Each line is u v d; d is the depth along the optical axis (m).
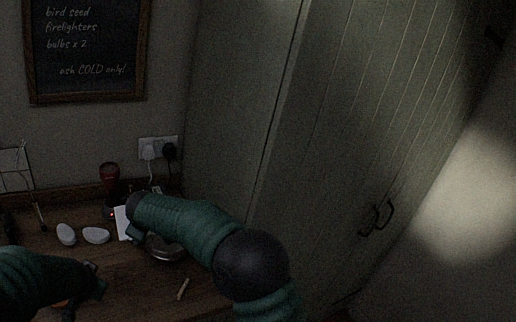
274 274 0.292
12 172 0.757
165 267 0.814
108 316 0.631
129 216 0.515
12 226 0.695
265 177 0.579
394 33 0.528
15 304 0.170
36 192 0.829
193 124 0.922
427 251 1.251
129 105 0.871
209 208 0.378
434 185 1.209
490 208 0.974
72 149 0.845
